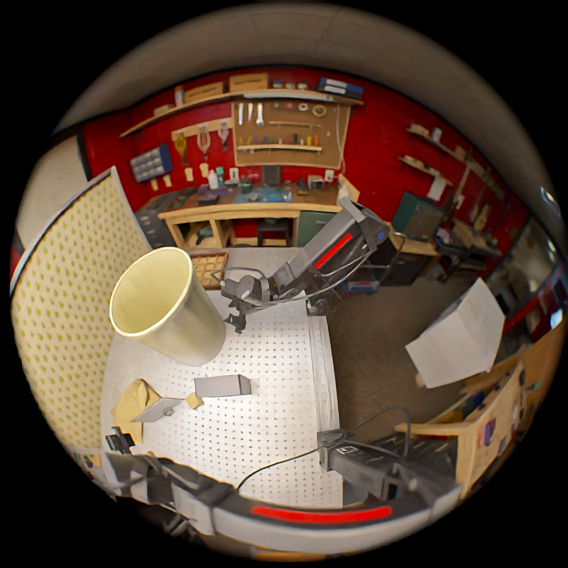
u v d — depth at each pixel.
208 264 0.740
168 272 0.436
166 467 0.068
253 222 1.743
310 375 0.479
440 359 0.944
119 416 0.245
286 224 1.364
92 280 0.359
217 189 1.264
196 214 1.119
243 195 1.174
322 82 0.532
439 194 1.331
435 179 1.196
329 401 0.409
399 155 1.092
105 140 0.406
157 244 1.342
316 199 1.175
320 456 0.233
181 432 0.310
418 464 0.066
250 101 0.762
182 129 0.834
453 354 0.818
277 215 1.196
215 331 0.456
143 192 1.160
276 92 0.642
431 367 1.036
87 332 0.304
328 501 0.185
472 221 1.385
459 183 1.130
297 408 0.411
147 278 0.391
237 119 0.875
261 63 0.479
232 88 0.573
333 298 1.700
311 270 0.371
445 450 0.260
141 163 0.870
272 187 1.299
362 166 1.246
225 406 0.396
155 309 0.450
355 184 1.403
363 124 0.918
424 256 1.492
